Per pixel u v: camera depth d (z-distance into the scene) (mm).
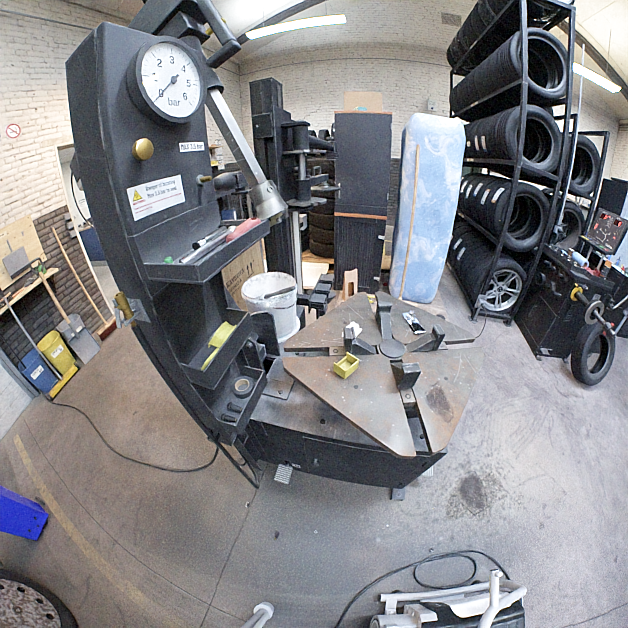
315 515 859
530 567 385
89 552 463
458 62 1505
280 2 1523
